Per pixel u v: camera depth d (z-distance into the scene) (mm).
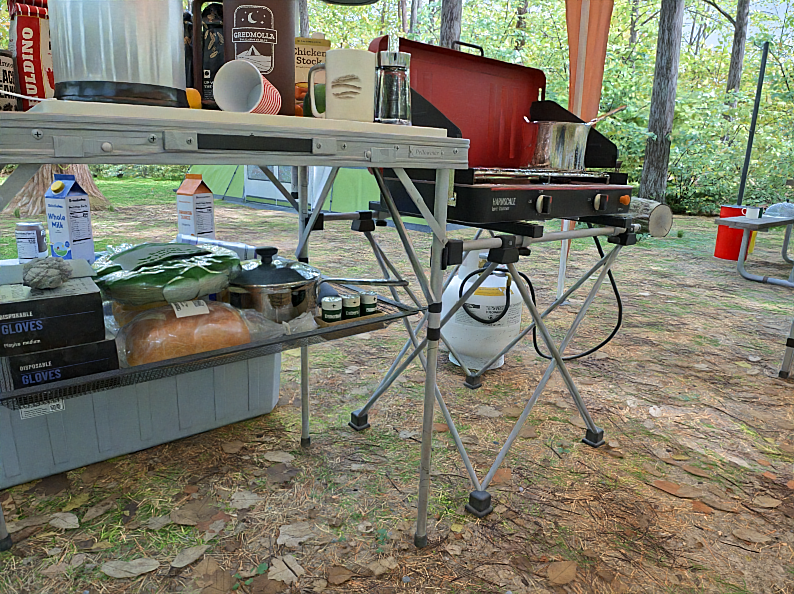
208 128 580
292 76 906
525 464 1351
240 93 814
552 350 1195
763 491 1255
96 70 592
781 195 10356
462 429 1513
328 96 832
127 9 587
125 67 601
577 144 1249
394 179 1123
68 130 495
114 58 593
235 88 797
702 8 25088
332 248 4354
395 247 4506
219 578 943
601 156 1371
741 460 1387
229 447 1375
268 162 633
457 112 1340
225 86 774
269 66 862
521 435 1495
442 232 879
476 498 1146
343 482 1251
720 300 3128
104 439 1263
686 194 9093
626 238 1290
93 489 1174
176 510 1119
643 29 11502
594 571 994
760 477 1313
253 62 854
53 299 601
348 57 801
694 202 8898
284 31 866
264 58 856
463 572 984
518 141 1514
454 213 999
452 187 986
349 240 4782
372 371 1904
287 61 884
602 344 1955
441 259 896
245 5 831
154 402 1324
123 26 589
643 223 5860
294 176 1253
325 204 6627
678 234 5889
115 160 527
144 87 618
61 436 1195
